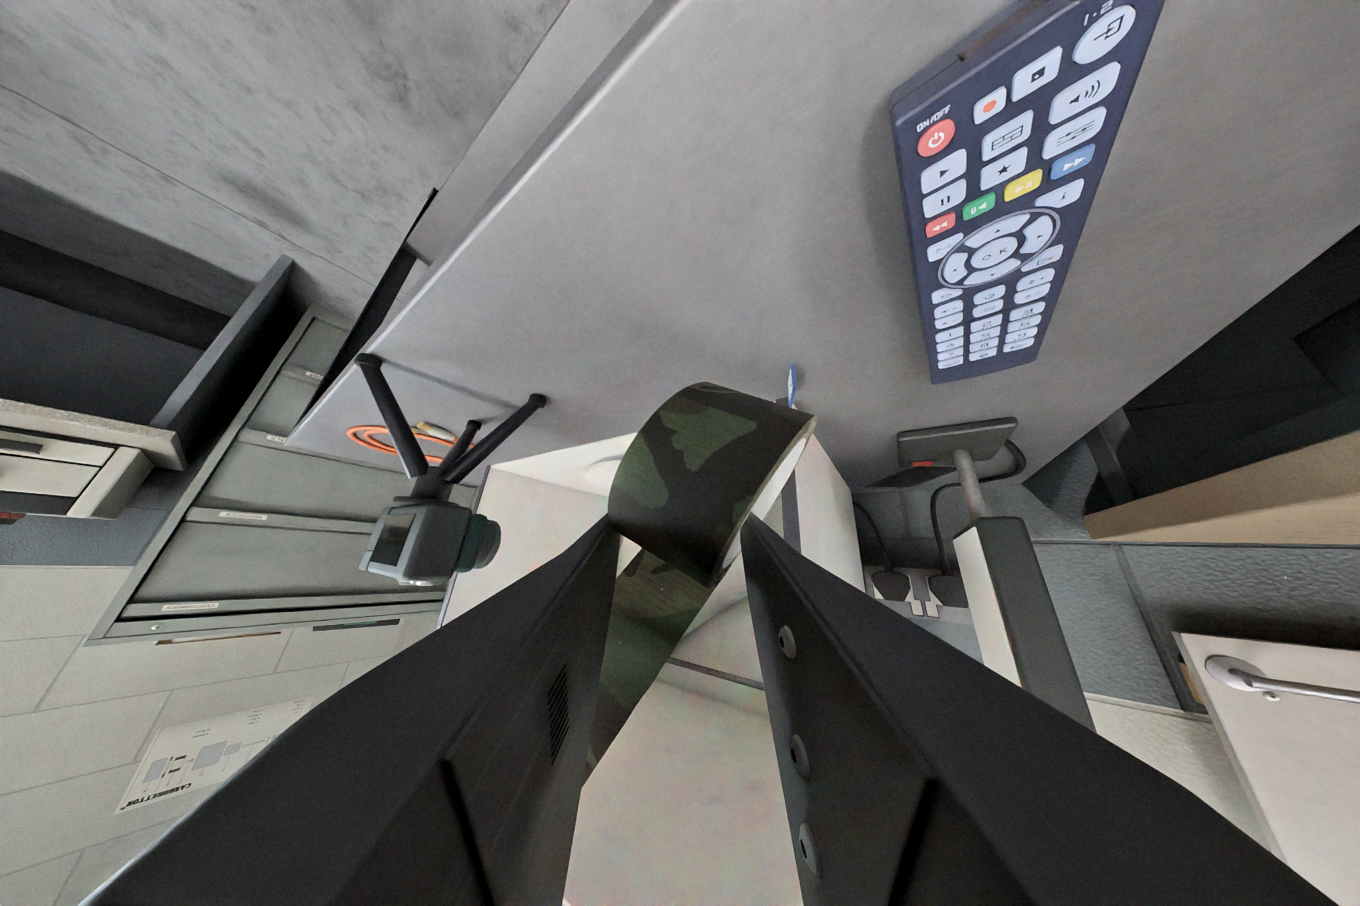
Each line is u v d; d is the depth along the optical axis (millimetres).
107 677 988
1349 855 281
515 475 623
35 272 995
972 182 105
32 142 734
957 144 96
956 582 456
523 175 127
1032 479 499
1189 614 383
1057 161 98
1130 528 357
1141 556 417
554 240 152
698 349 225
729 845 296
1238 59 89
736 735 484
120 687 1002
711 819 324
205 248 983
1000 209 112
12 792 865
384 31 542
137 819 992
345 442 497
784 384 262
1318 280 413
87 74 617
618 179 126
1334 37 84
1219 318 173
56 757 914
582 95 110
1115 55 78
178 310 1195
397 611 1230
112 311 1089
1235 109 98
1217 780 340
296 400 1118
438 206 632
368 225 879
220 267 1051
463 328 218
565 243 154
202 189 813
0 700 870
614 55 103
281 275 973
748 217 137
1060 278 136
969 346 179
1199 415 430
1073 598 436
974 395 261
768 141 112
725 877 266
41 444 734
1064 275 134
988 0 82
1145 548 417
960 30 87
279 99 635
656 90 101
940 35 88
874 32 88
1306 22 82
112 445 807
